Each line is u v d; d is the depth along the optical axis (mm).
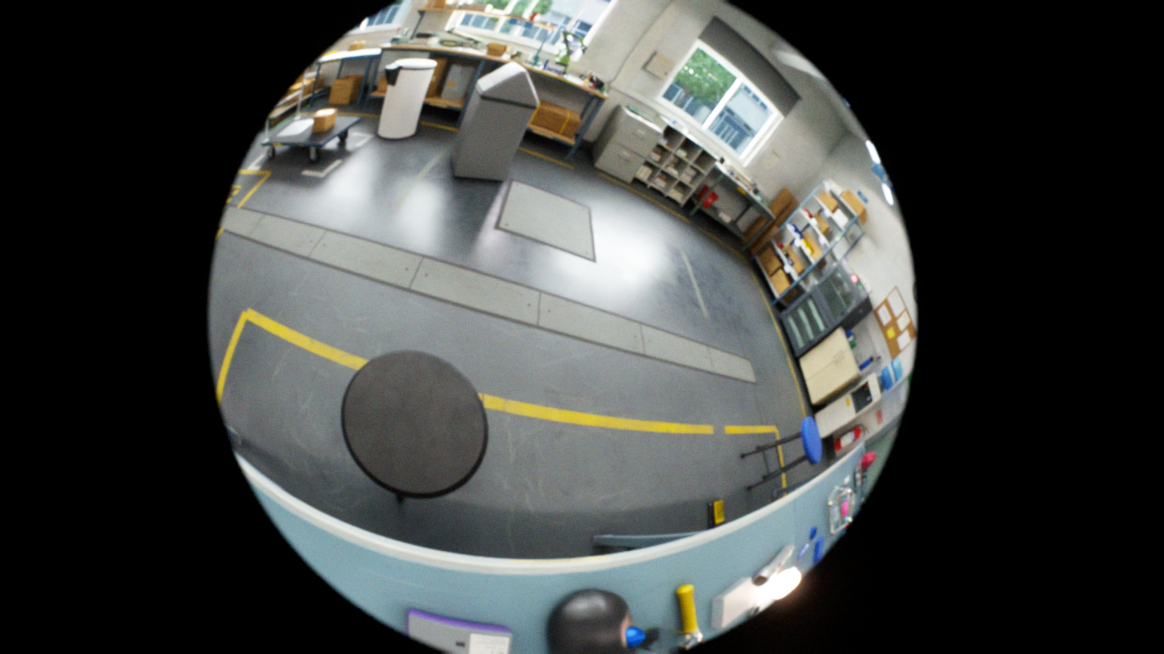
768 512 328
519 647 120
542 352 1300
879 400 1483
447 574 157
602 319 1575
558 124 2449
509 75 1272
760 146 2841
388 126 1658
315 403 728
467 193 1719
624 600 176
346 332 934
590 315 1553
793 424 1932
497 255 1517
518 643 124
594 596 172
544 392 1193
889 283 1622
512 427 1049
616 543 796
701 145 2689
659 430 1316
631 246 2161
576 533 883
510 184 1976
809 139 2455
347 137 1530
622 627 134
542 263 1627
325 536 121
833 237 2611
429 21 1627
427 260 1302
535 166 2310
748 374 1955
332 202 1209
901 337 1349
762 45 1548
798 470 1626
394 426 451
